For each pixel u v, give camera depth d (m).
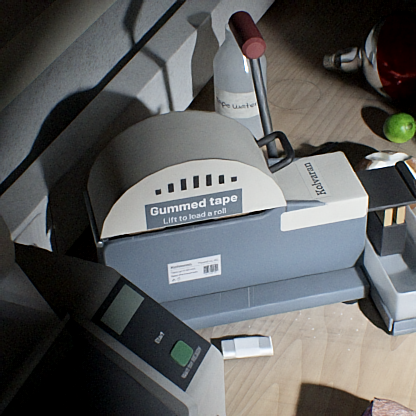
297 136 1.558
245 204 1.205
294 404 1.185
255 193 1.199
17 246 1.052
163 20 1.609
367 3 1.838
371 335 1.258
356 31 1.771
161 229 1.223
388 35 1.546
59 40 1.354
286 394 1.195
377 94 1.632
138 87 1.440
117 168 1.190
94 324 0.985
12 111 1.295
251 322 1.280
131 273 1.231
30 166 1.316
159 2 1.583
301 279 1.289
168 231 1.211
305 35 1.768
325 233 1.262
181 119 1.211
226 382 1.211
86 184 1.355
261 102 1.280
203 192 1.181
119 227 1.184
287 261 1.276
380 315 1.282
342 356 1.235
